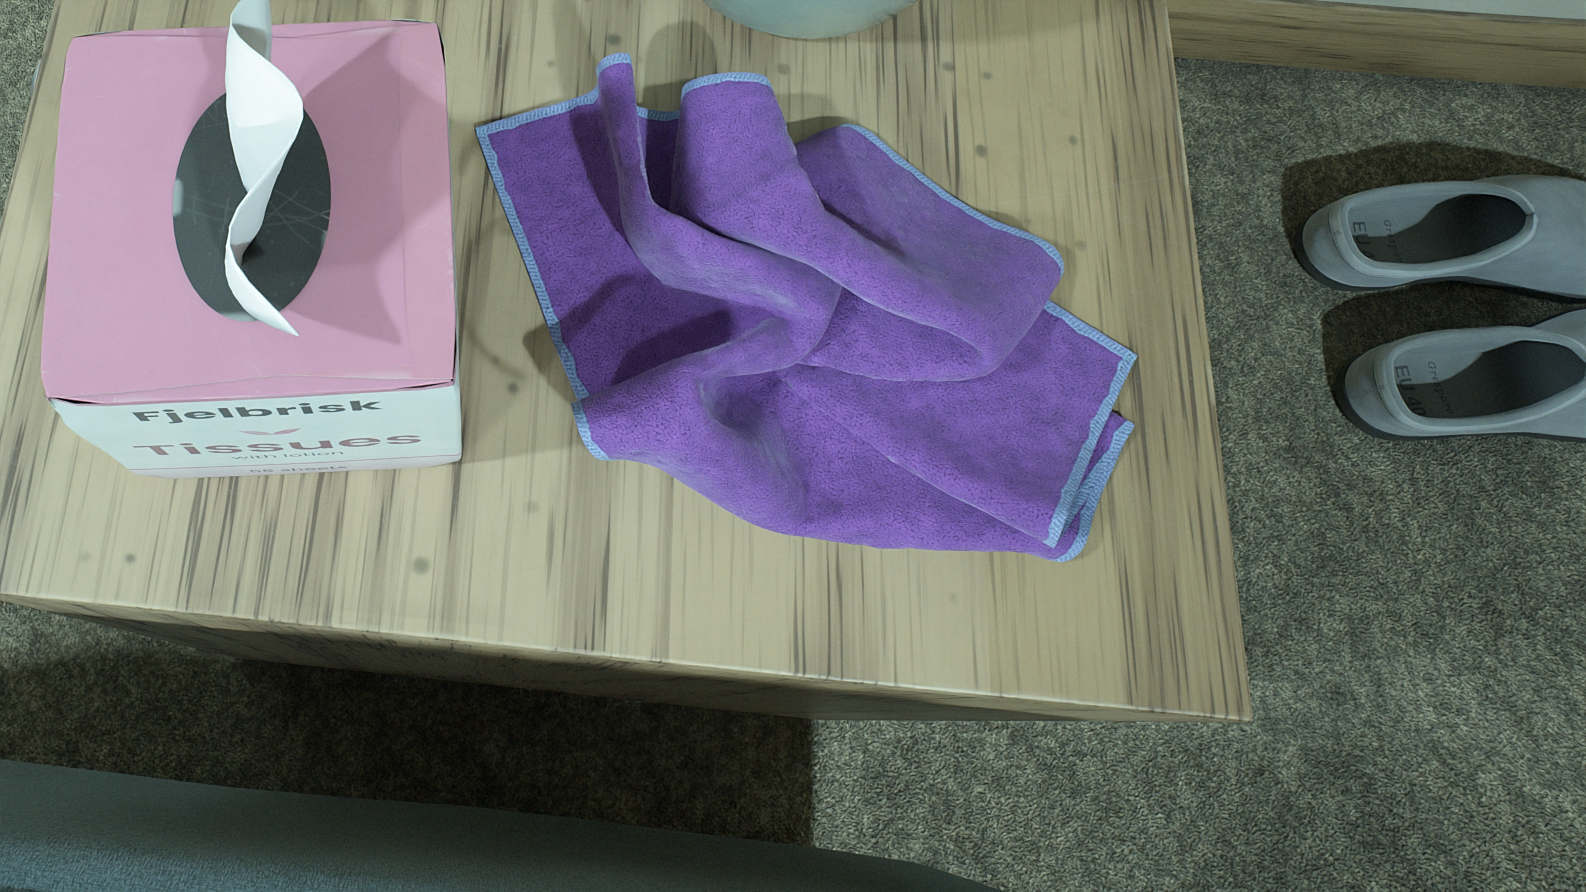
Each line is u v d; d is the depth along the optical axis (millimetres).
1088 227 502
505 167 511
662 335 484
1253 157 1135
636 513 463
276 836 531
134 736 970
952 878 669
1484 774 952
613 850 607
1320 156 1135
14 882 424
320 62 393
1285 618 991
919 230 482
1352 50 1133
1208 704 437
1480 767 953
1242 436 1043
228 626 512
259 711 975
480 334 488
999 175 510
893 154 509
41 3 1207
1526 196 1035
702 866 574
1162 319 487
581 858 556
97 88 390
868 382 469
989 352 448
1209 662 442
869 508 450
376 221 373
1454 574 1002
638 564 456
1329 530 1015
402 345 359
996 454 455
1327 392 1056
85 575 457
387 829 603
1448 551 1008
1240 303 1085
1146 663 442
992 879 926
